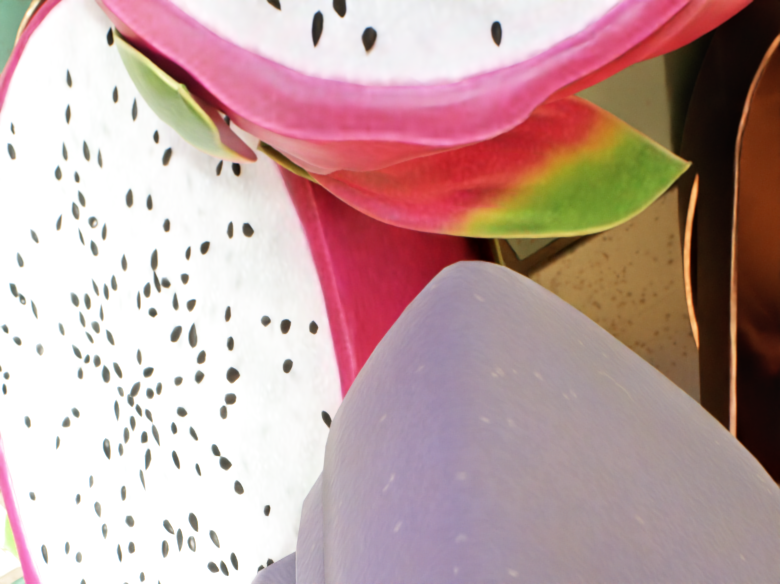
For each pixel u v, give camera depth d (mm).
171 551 257
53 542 282
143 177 245
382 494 74
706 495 82
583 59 176
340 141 178
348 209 222
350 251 222
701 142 262
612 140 197
